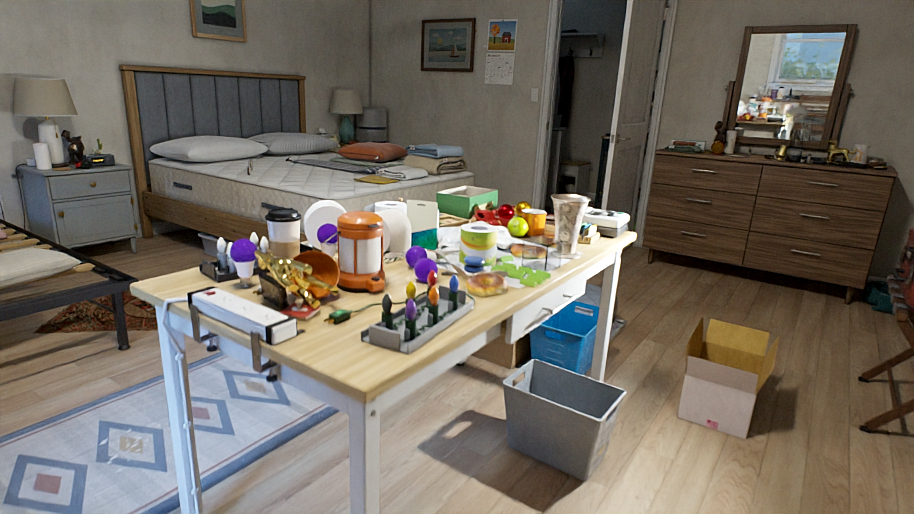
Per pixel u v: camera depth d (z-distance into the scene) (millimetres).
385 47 5736
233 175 3564
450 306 1169
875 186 3262
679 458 1924
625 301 3396
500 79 5055
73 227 3489
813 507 1718
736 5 3881
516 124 5065
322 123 5529
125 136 4035
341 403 980
